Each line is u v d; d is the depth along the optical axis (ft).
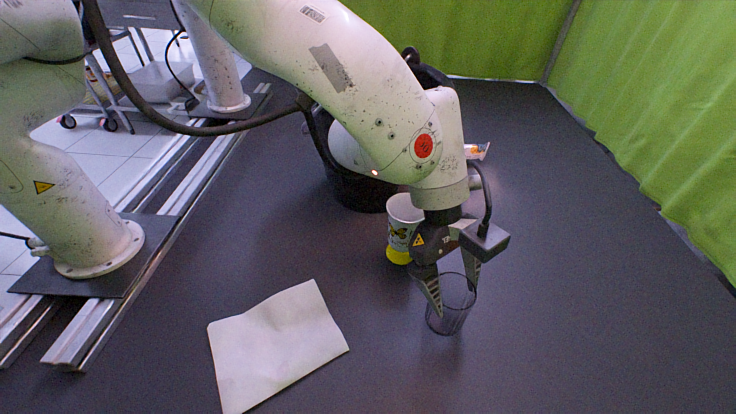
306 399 1.397
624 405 1.451
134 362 1.470
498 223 2.286
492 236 1.124
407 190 2.243
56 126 7.169
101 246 1.594
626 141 2.907
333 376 1.473
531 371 1.539
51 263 1.664
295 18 0.699
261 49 0.725
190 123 2.825
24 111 1.190
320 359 1.492
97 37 0.548
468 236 1.130
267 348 1.534
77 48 1.248
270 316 1.631
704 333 1.738
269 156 2.742
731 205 2.012
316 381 1.453
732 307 1.871
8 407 1.316
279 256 1.962
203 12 0.715
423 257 1.241
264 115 0.711
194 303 1.702
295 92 3.725
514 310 1.777
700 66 2.255
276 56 0.713
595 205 2.497
